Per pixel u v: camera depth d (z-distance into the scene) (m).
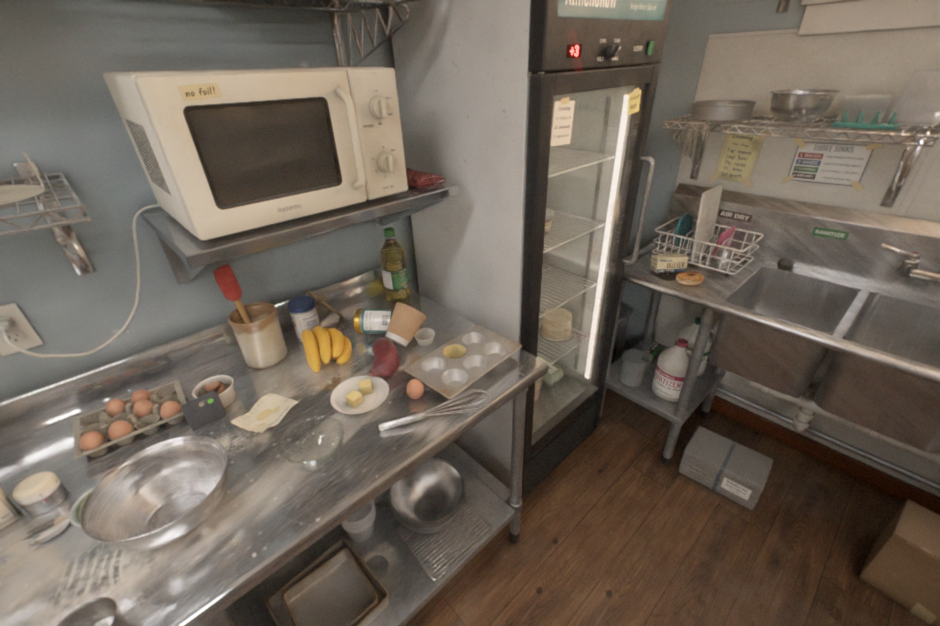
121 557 0.793
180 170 0.778
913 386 1.254
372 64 1.361
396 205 1.100
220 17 1.067
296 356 1.309
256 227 0.901
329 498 0.882
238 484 0.918
